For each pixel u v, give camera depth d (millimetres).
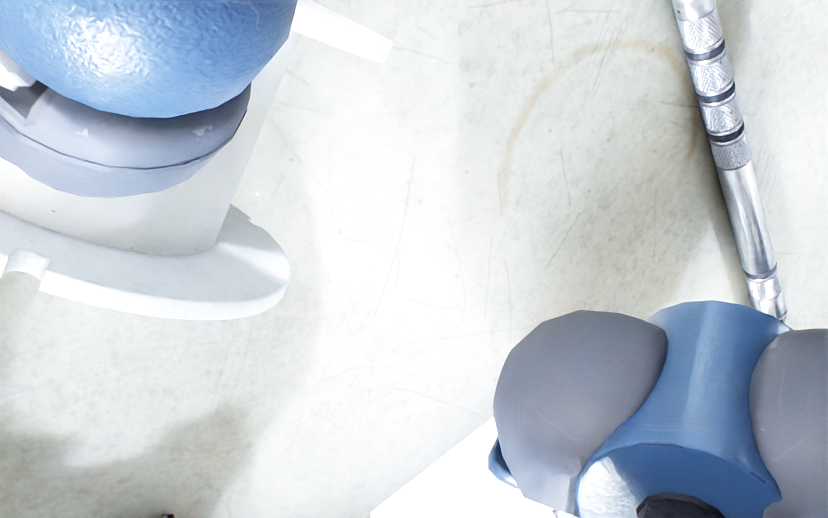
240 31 63
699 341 91
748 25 238
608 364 88
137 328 190
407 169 205
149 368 195
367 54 119
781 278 293
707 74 227
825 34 254
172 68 62
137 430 200
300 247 200
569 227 237
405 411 237
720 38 222
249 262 138
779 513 79
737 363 88
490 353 243
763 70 248
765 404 81
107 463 200
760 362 86
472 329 236
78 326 183
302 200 196
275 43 68
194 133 71
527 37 206
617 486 87
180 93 65
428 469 250
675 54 230
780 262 289
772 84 252
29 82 65
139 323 189
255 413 214
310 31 108
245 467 219
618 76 224
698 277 272
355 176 200
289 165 191
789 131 264
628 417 86
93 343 186
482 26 199
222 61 64
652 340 91
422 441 245
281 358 211
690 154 248
